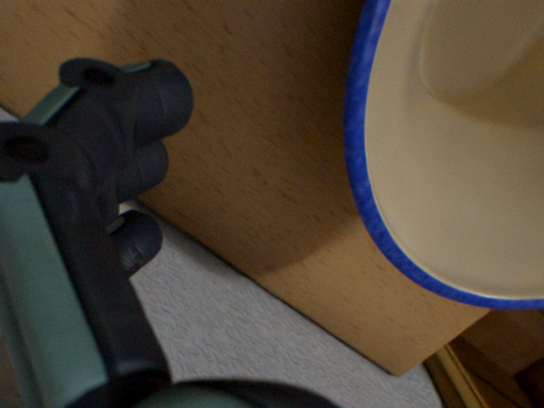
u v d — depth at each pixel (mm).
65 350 51
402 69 153
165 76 90
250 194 268
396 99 155
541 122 192
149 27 220
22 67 233
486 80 216
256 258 294
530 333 1319
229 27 219
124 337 52
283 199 269
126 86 84
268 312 295
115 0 215
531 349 1356
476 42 209
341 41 221
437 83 216
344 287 306
